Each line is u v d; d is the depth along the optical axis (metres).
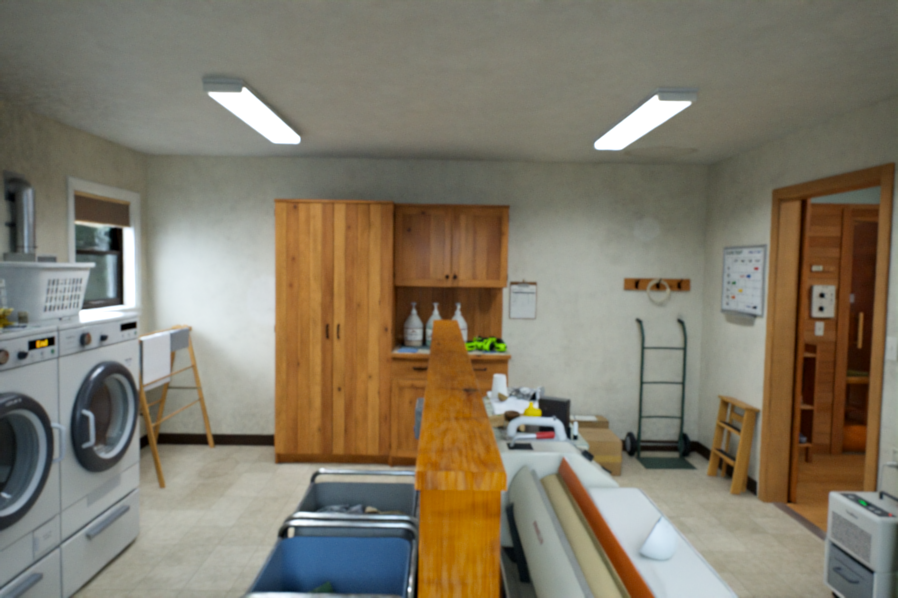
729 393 4.563
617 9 2.021
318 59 2.568
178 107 3.414
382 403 4.593
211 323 5.031
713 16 2.064
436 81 2.848
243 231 4.992
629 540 1.481
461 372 1.791
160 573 2.988
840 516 2.795
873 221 5.021
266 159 4.961
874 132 3.078
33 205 3.428
